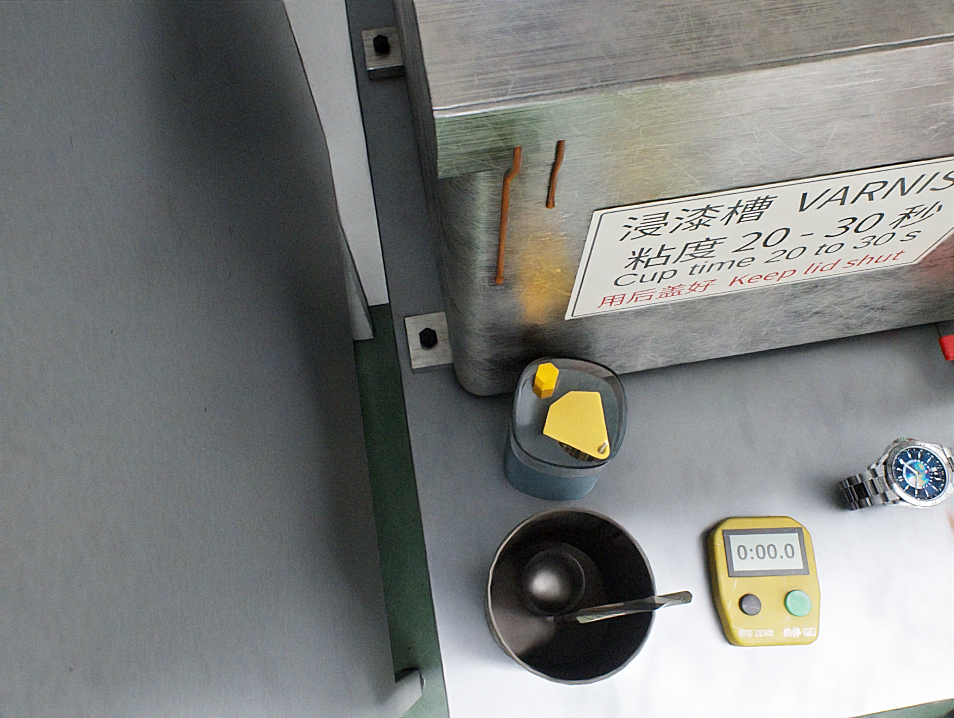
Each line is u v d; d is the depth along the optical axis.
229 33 0.449
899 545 0.500
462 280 0.356
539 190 0.282
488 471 0.517
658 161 0.277
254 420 0.361
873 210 0.344
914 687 0.473
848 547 0.500
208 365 0.302
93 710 0.173
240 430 0.333
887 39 0.230
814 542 0.501
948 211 0.359
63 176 0.201
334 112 0.908
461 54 0.229
